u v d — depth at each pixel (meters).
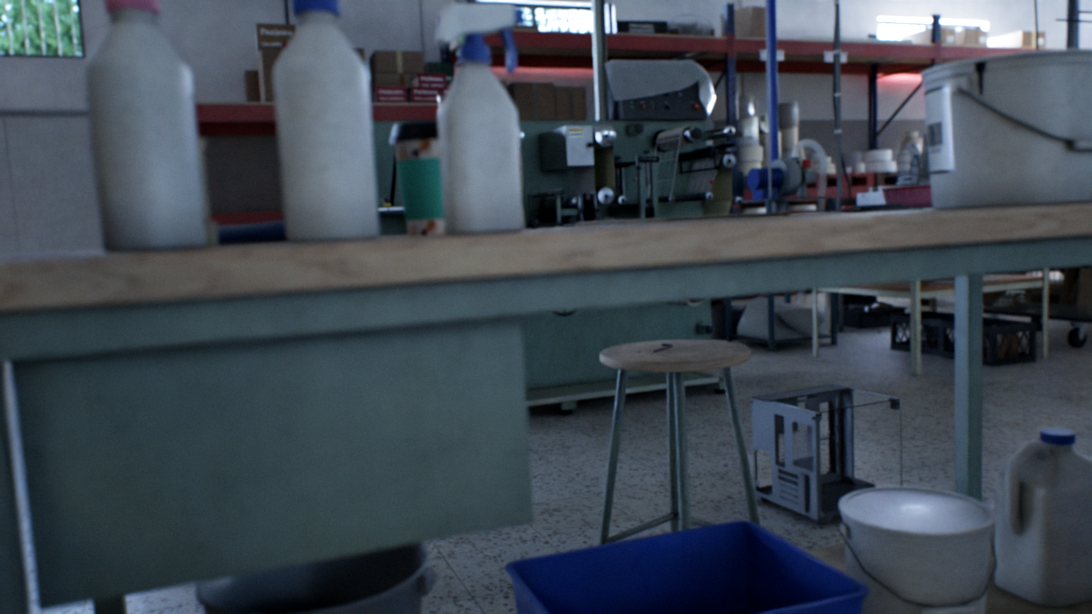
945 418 3.685
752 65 10.363
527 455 0.911
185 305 0.732
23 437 0.741
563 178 4.343
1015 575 1.514
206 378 0.790
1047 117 1.129
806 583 1.360
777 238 0.918
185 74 0.790
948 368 4.796
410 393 0.860
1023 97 1.131
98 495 0.766
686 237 0.878
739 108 9.756
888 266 1.000
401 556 1.227
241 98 8.448
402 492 0.865
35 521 0.750
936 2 11.437
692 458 3.262
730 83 9.073
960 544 1.308
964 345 1.893
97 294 0.689
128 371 0.766
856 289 4.977
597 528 2.570
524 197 4.276
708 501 2.764
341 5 8.716
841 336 6.186
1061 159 1.140
